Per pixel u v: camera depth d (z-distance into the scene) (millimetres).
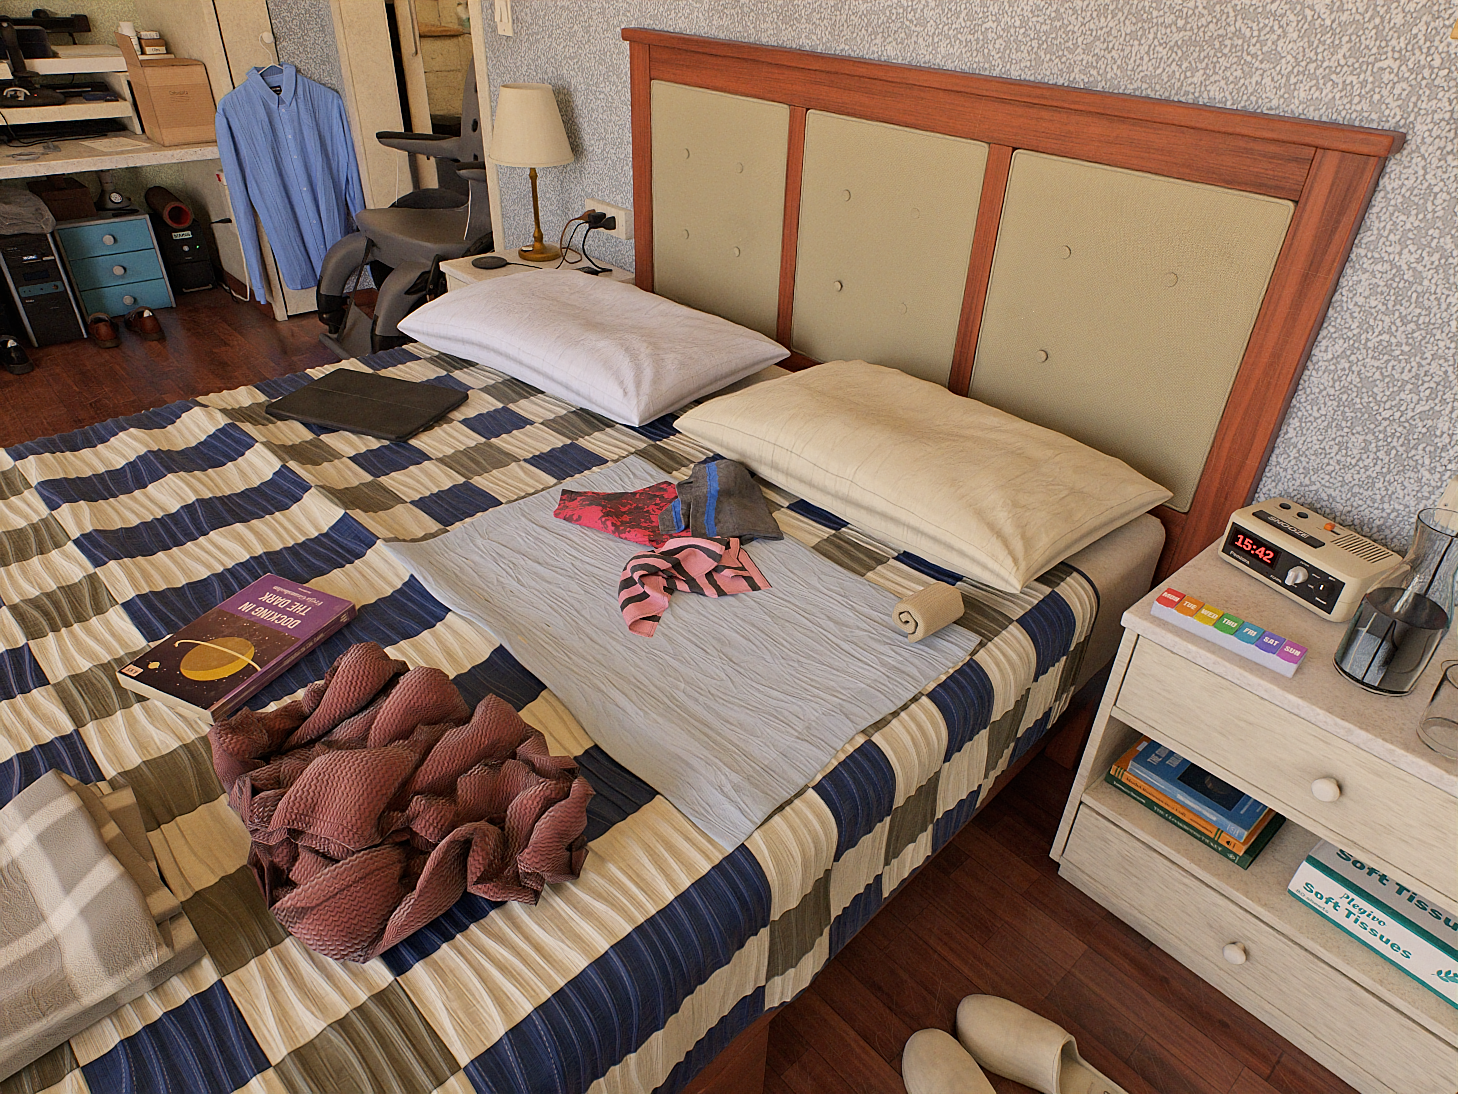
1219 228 1338
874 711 1090
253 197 3403
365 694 968
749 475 1500
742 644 1186
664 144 2158
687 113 2068
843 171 1803
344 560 1314
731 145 1995
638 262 2390
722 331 1843
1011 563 1192
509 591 1264
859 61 1674
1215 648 1204
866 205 1786
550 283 1965
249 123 3299
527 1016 774
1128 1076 1312
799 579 1313
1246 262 1326
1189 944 1395
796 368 2095
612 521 1388
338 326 3380
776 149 1909
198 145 3323
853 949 1463
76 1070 722
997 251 1619
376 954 795
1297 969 1272
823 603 1267
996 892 1562
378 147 3496
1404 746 1064
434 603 1223
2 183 3597
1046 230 1531
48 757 990
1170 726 1287
